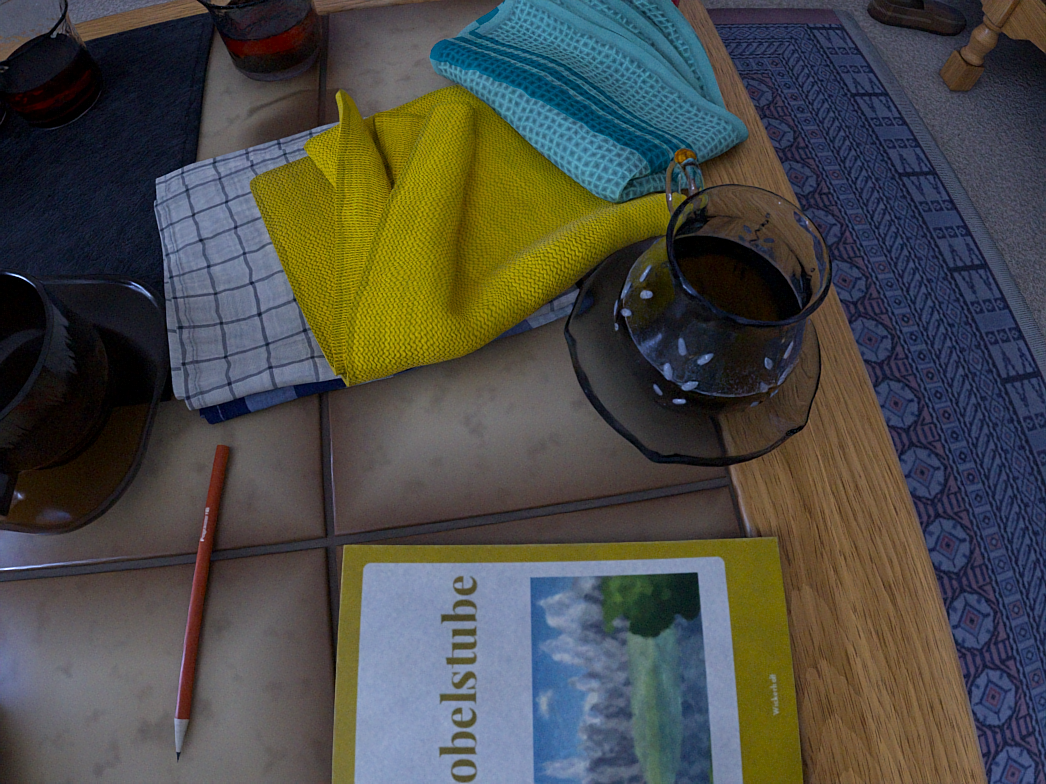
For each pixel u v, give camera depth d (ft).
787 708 0.822
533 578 0.887
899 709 0.847
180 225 1.111
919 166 3.717
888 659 0.876
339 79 1.313
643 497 0.980
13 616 0.858
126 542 0.915
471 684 0.828
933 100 4.027
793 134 3.761
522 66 1.135
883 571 0.929
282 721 0.827
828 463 0.997
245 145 1.232
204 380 0.951
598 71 1.214
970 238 3.503
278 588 0.899
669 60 1.222
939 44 4.316
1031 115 4.063
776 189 1.220
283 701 0.837
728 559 0.903
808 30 4.214
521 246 1.041
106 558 0.904
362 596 0.870
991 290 3.358
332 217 1.095
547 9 1.209
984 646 2.578
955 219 3.556
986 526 2.805
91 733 0.800
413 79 1.315
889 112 3.905
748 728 0.811
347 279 0.970
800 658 0.878
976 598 2.667
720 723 0.814
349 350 0.906
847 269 3.364
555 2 1.191
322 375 0.986
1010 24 3.423
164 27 1.375
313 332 0.995
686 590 0.885
